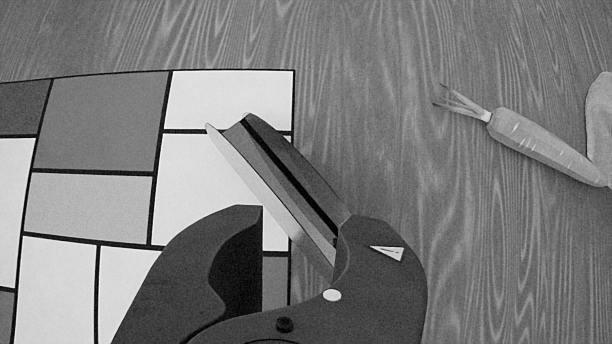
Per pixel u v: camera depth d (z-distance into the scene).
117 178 0.284
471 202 0.292
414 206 0.289
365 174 0.294
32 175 0.280
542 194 0.297
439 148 0.303
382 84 0.317
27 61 0.313
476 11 0.349
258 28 0.328
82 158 0.287
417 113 0.311
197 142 0.295
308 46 0.324
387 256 0.114
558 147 0.275
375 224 0.147
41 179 0.280
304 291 0.268
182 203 0.281
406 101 0.314
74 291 0.256
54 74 0.309
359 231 0.136
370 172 0.295
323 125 0.304
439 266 0.277
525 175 0.301
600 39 0.357
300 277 0.271
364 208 0.287
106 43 0.320
